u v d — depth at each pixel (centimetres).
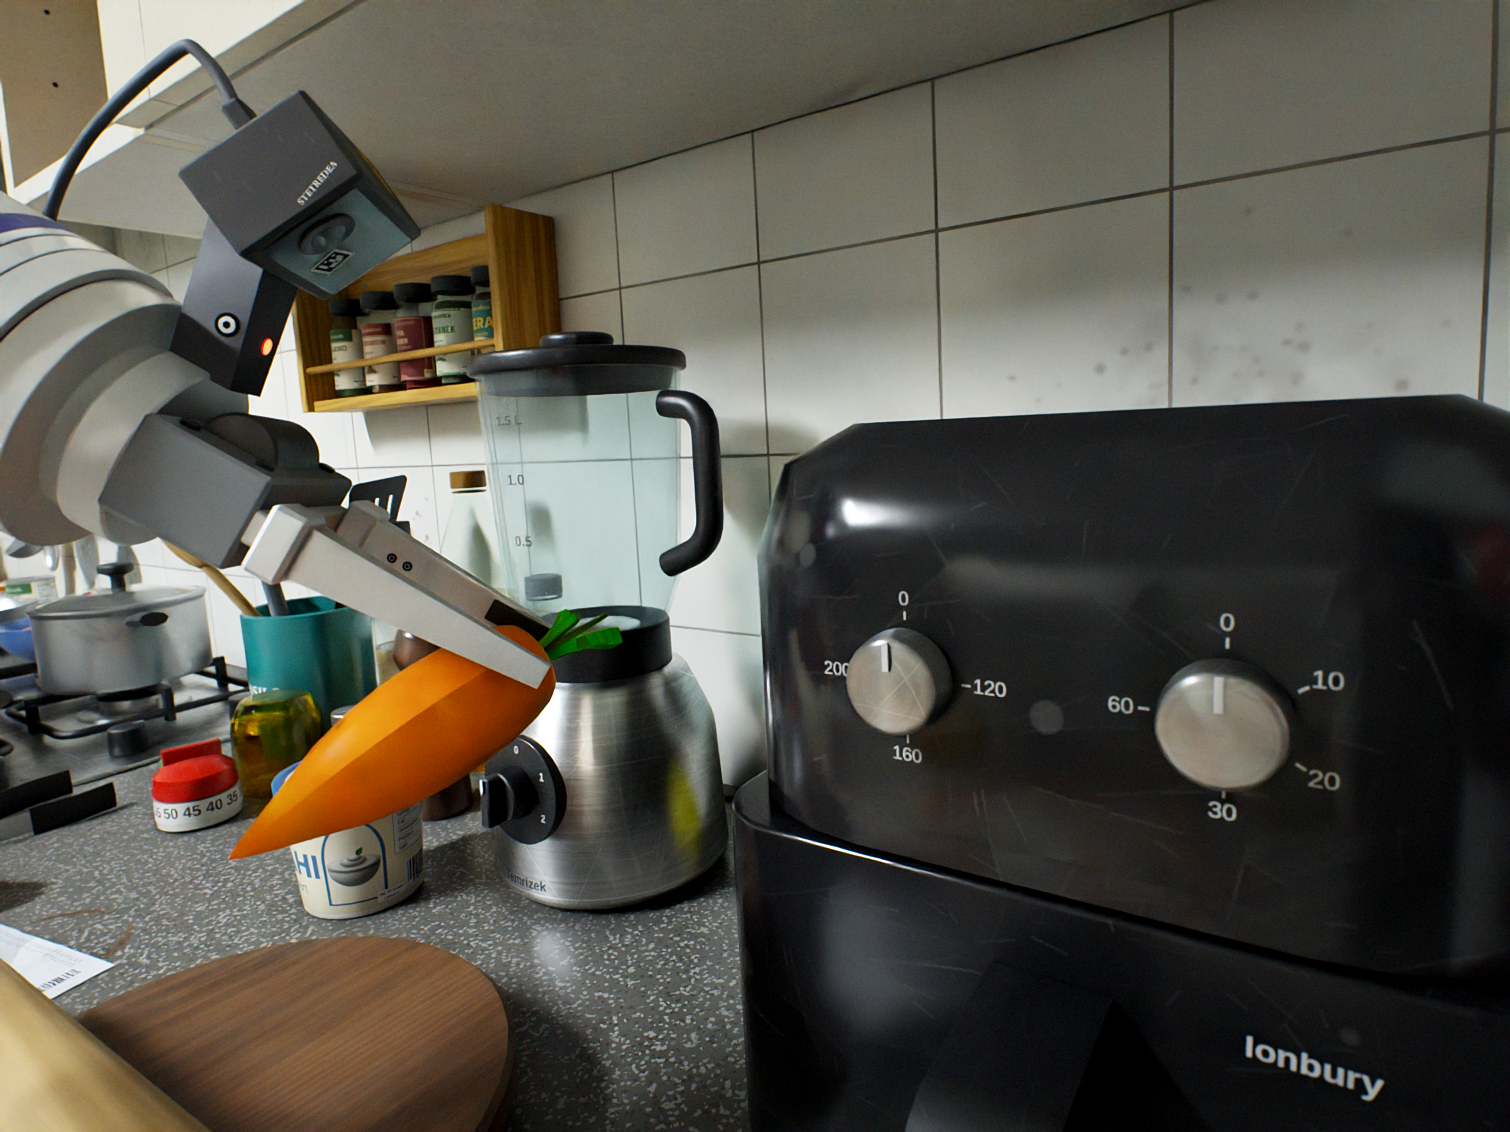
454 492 80.8
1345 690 20.5
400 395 86.5
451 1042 39.2
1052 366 56.3
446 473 94.0
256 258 27.0
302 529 26.4
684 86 57.7
